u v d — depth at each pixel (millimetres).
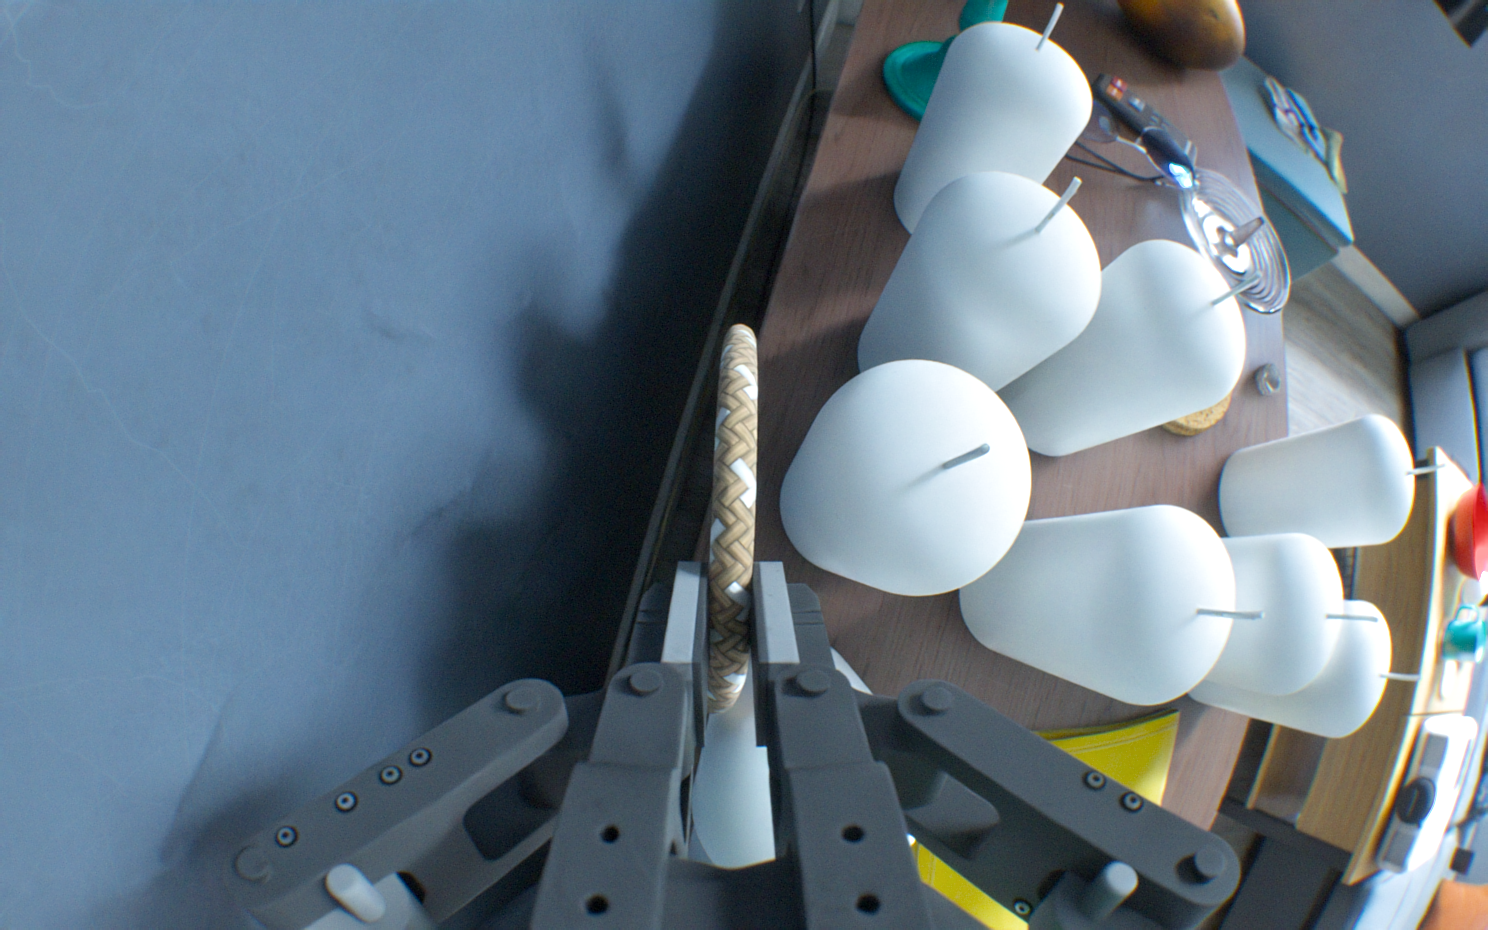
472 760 59
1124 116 300
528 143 207
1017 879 53
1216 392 146
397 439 186
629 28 245
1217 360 140
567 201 264
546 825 68
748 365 127
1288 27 490
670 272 507
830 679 79
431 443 211
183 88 54
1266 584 137
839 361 273
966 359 177
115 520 67
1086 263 146
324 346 135
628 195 343
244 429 109
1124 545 139
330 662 161
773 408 269
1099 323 171
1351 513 152
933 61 284
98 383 58
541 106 204
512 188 210
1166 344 146
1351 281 978
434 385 203
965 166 212
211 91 62
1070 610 151
